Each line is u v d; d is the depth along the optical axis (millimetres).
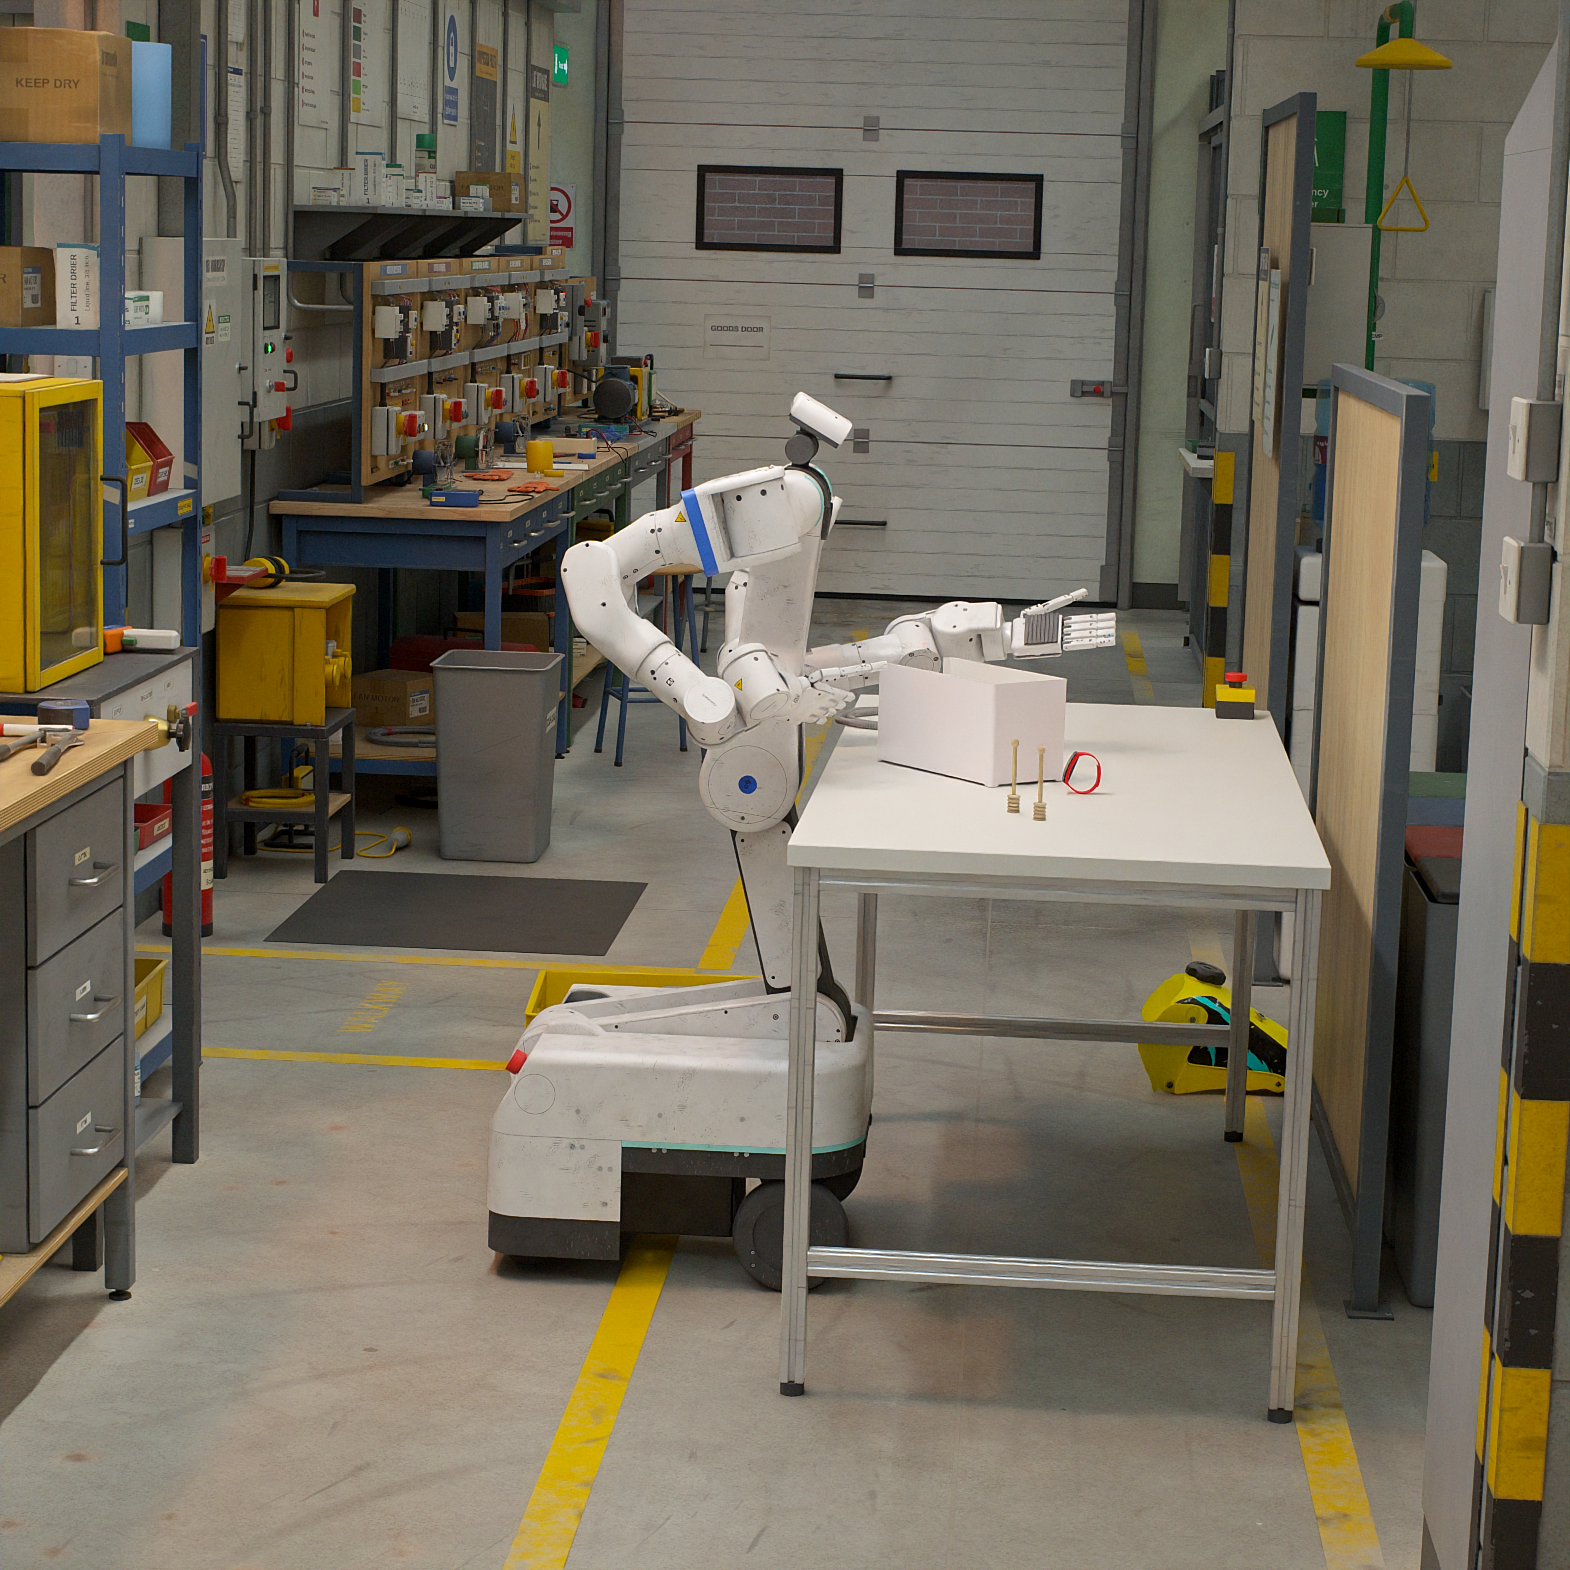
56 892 4787
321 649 8529
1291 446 7557
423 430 9730
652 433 12746
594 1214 5383
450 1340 5123
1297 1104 4797
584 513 11013
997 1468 4656
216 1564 4243
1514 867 3751
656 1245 5631
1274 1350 4848
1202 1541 4414
